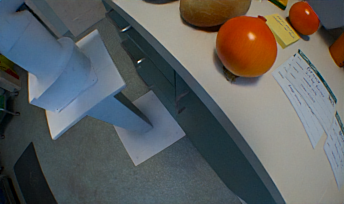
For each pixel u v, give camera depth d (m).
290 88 0.166
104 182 0.984
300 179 0.134
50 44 0.160
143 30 0.218
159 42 0.197
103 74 0.267
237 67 0.137
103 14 1.379
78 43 0.299
